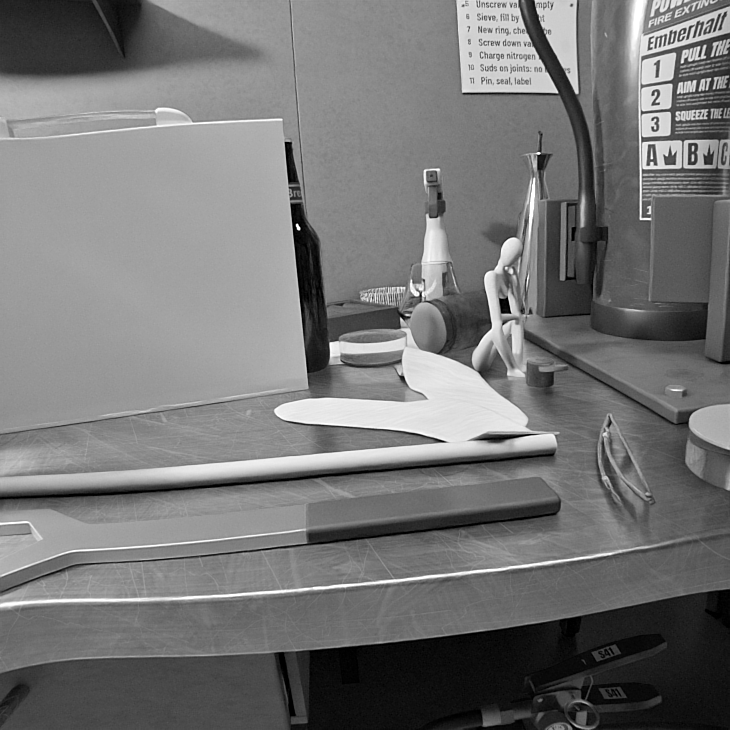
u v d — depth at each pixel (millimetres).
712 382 406
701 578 237
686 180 498
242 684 302
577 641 1208
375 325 734
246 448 373
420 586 225
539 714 487
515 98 853
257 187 446
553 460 324
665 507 260
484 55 828
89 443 401
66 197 404
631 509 262
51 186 398
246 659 296
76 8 770
